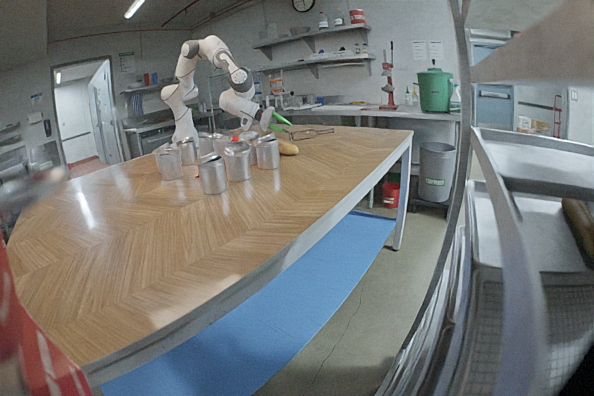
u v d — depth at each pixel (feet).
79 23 7.578
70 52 8.032
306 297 3.262
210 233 1.692
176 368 2.059
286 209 1.941
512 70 0.360
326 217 1.815
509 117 11.128
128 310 0.940
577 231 0.447
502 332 0.387
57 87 16.657
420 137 7.277
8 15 2.485
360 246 4.257
